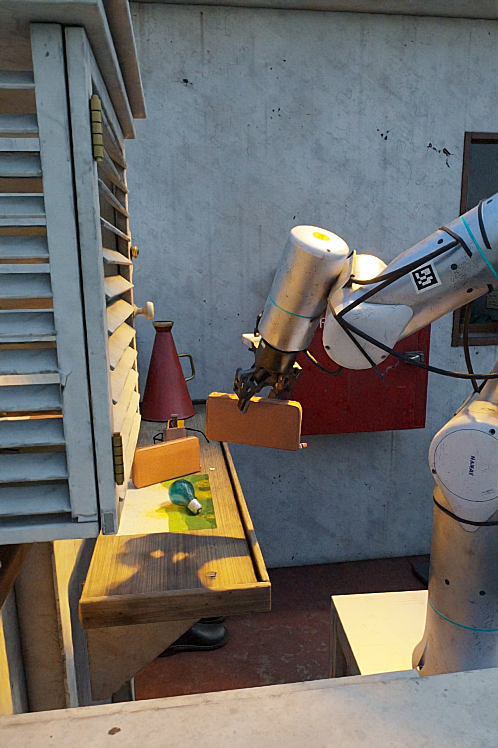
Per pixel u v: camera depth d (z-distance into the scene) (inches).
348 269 32.58
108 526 17.67
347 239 87.12
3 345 27.38
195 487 51.38
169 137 80.42
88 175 15.42
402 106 84.01
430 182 87.03
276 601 87.63
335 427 83.92
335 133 83.50
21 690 29.59
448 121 85.43
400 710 15.84
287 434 40.29
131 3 76.12
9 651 27.90
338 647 38.86
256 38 79.23
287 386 40.53
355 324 27.98
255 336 40.06
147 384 74.82
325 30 80.27
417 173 86.46
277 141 82.59
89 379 17.05
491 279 25.73
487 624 28.65
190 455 54.15
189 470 54.39
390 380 83.56
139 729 15.32
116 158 24.69
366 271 31.72
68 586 42.71
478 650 29.02
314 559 98.24
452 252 25.72
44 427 17.20
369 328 27.94
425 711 15.78
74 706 31.20
